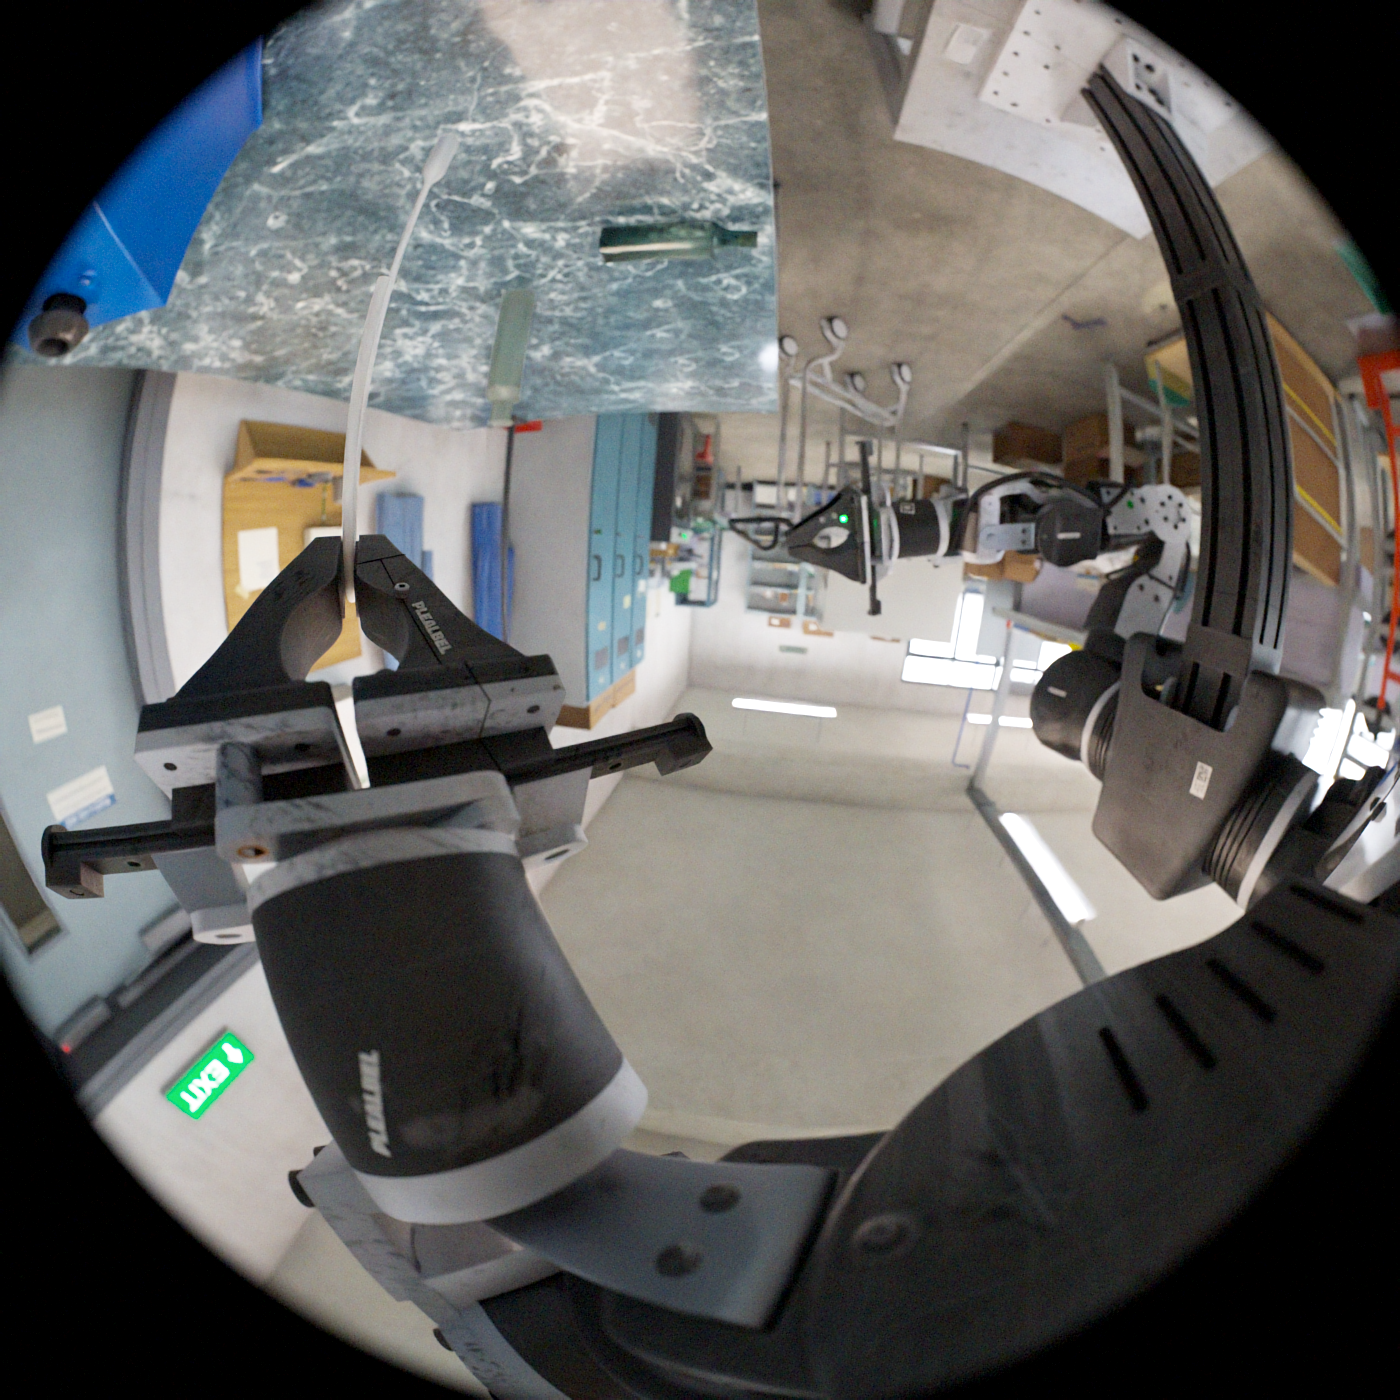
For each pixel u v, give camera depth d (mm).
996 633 3151
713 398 806
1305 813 68
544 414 907
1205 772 137
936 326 1243
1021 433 1967
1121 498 257
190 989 309
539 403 823
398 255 100
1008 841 2642
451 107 83
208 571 541
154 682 410
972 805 3548
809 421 2833
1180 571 246
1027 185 396
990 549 329
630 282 381
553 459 1687
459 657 87
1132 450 1317
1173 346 608
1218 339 91
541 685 83
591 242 296
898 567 2537
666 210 252
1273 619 112
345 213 146
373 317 60
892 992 1779
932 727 5693
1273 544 102
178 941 386
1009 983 1669
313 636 82
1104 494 271
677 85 104
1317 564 352
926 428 2511
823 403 2418
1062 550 302
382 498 1042
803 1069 1118
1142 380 953
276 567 741
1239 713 116
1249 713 109
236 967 486
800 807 3682
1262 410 80
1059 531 294
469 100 83
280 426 637
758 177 202
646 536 2508
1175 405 809
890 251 864
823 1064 1133
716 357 601
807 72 267
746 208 246
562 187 206
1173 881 142
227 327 201
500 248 280
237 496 574
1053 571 2422
